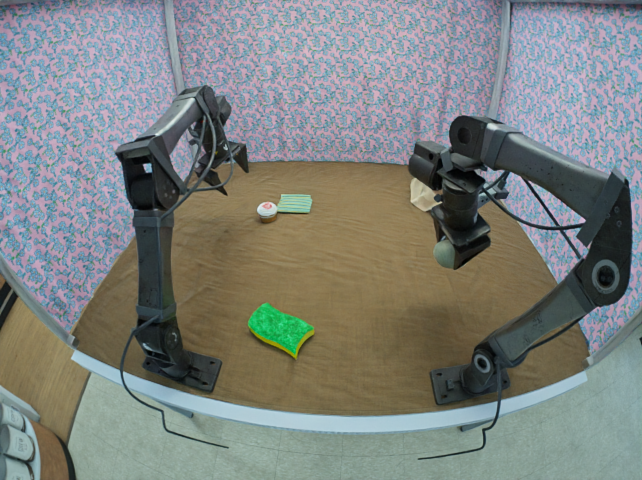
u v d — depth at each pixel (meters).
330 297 0.599
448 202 0.361
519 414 0.913
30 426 0.458
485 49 0.719
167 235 0.388
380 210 0.865
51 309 0.424
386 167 1.131
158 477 0.748
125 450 0.812
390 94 0.948
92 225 0.597
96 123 0.544
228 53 0.857
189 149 1.143
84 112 0.481
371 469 0.861
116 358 0.452
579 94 0.381
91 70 0.449
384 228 0.790
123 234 0.738
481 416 0.357
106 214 0.649
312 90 0.962
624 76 0.167
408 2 0.659
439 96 0.911
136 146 0.308
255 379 0.449
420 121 1.010
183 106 0.404
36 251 0.383
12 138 0.246
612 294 0.126
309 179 1.045
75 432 0.771
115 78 0.569
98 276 0.621
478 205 0.376
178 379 0.427
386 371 0.455
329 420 0.391
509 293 0.569
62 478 0.420
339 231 0.783
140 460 0.794
